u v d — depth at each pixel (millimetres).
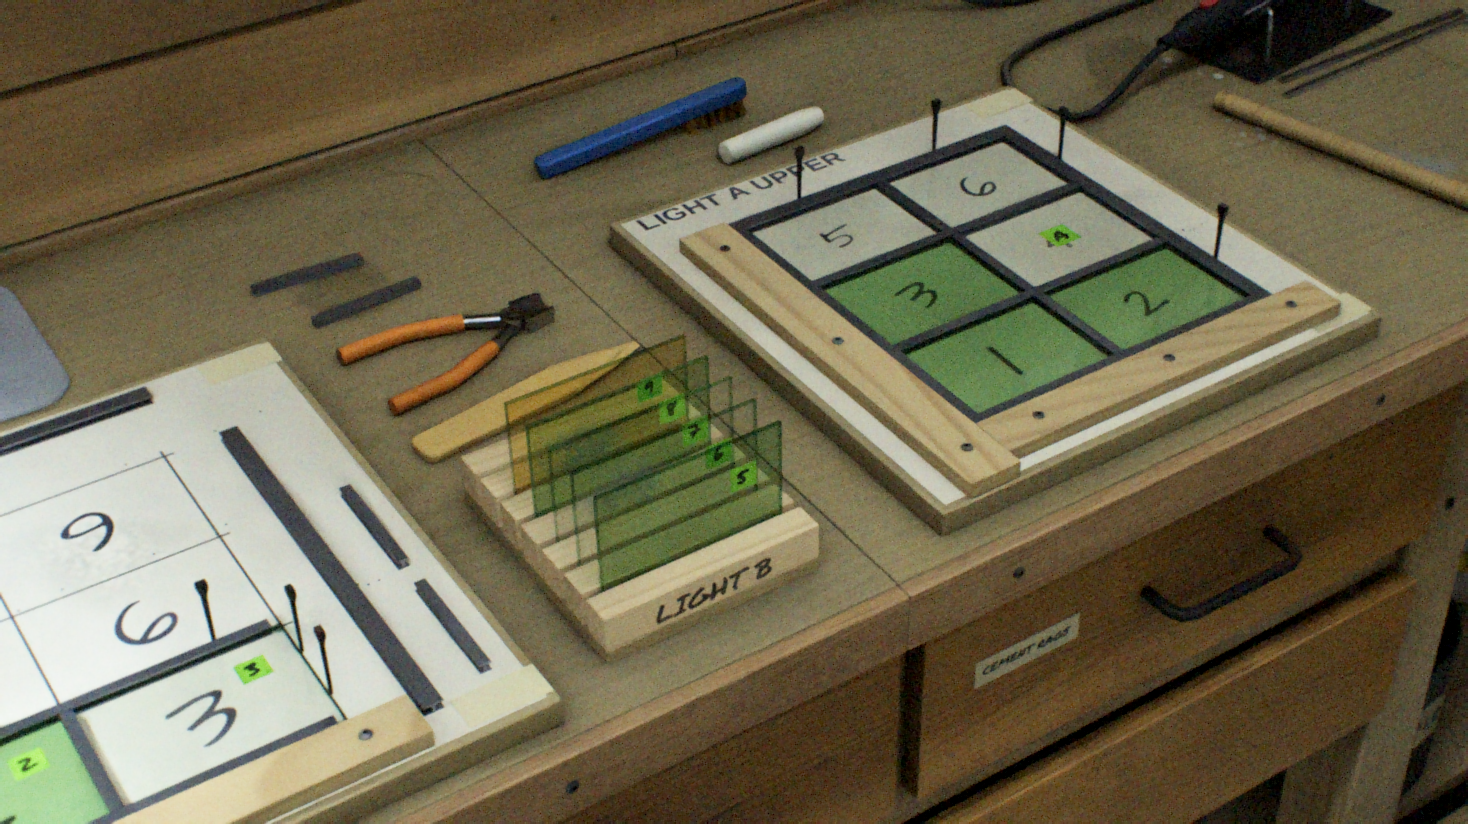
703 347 1349
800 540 1149
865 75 1649
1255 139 1556
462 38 1556
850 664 1154
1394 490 1467
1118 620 1349
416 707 1063
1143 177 1478
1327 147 1527
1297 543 1428
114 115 1430
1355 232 1448
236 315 1389
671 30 1662
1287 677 1520
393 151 1563
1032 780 1400
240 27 1456
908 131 1538
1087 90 1622
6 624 1120
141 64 1422
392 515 1188
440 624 1113
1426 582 1589
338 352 1337
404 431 1282
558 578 1131
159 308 1397
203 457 1235
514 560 1182
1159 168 1524
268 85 1485
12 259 1442
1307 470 1386
